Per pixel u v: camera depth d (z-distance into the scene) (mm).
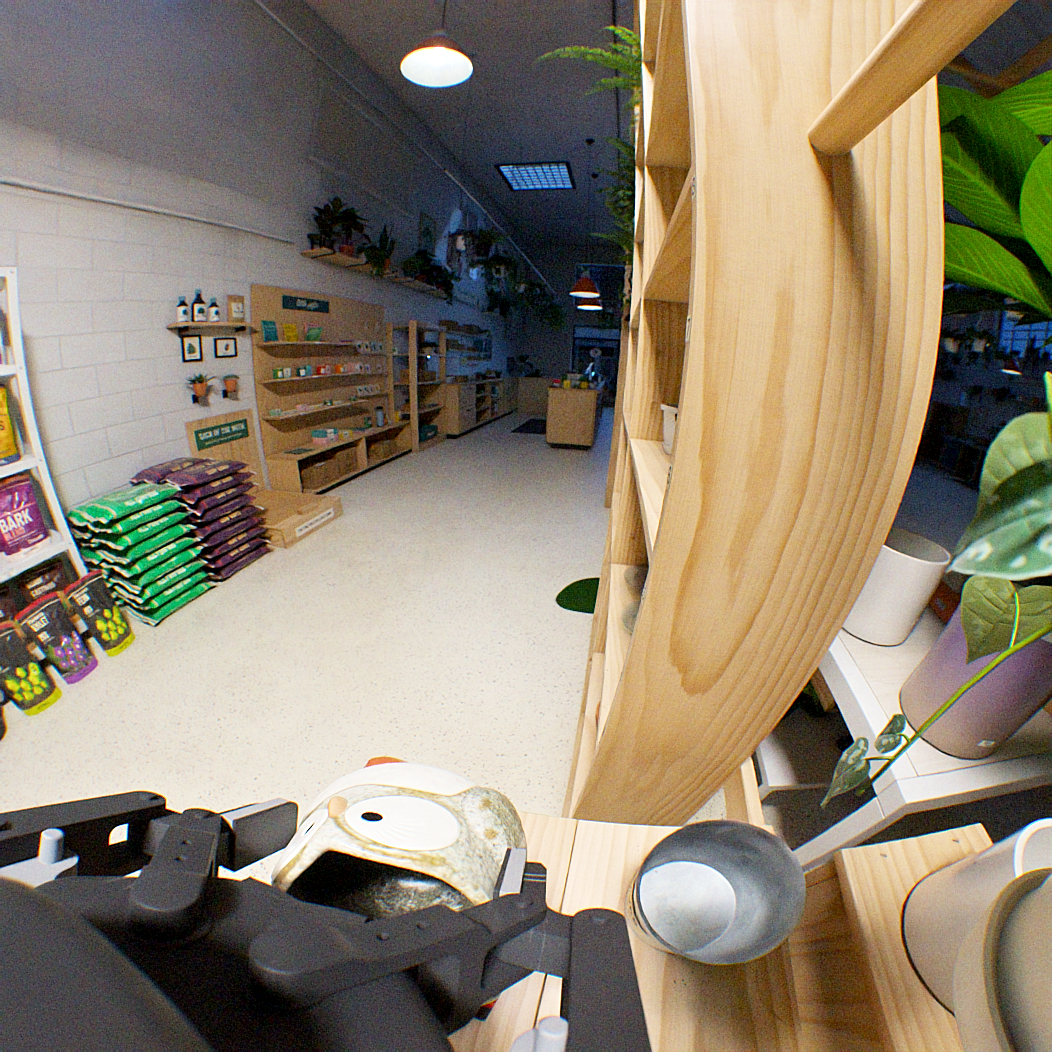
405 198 3779
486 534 2647
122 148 904
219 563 1845
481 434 6128
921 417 207
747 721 357
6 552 853
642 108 618
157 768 781
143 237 1327
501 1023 121
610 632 709
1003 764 258
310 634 1568
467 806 122
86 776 643
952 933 85
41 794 514
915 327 182
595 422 5373
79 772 644
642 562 952
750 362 224
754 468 252
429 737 1128
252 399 2645
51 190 716
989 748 268
